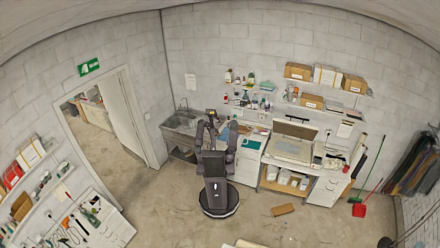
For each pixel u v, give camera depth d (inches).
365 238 71.93
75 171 69.02
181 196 113.48
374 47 57.86
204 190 105.79
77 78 62.43
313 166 84.79
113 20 69.47
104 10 41.15
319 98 81.83
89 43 62.48
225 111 118.92
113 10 47.87
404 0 10.95
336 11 58.51
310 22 67.59
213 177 78.10
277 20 74.07
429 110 51.49
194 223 97.21
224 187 81.71
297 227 89.73
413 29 28.09
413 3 9.39
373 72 64.36
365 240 70.84
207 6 83.45
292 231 88.14
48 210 52.59
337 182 80.74
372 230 74.47
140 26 86.49
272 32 78.66
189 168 134.03
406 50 47.80
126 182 122.35
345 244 73.40
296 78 77.56
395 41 49.54
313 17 65.53
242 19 80.88
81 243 52.84
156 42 102.10
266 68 91.02
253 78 94.71
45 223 49.46
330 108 77.36
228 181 122.75
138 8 65.01
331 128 91.84
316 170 84.79
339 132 90.34
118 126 128.62
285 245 81.65
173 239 88.22
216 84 110.21
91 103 160.04
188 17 91.47
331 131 92.01
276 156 92.37
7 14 4.70
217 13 83.93
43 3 10.66
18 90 36.15
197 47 100.84
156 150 127.56
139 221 96.65
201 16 88.29
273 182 108.28
